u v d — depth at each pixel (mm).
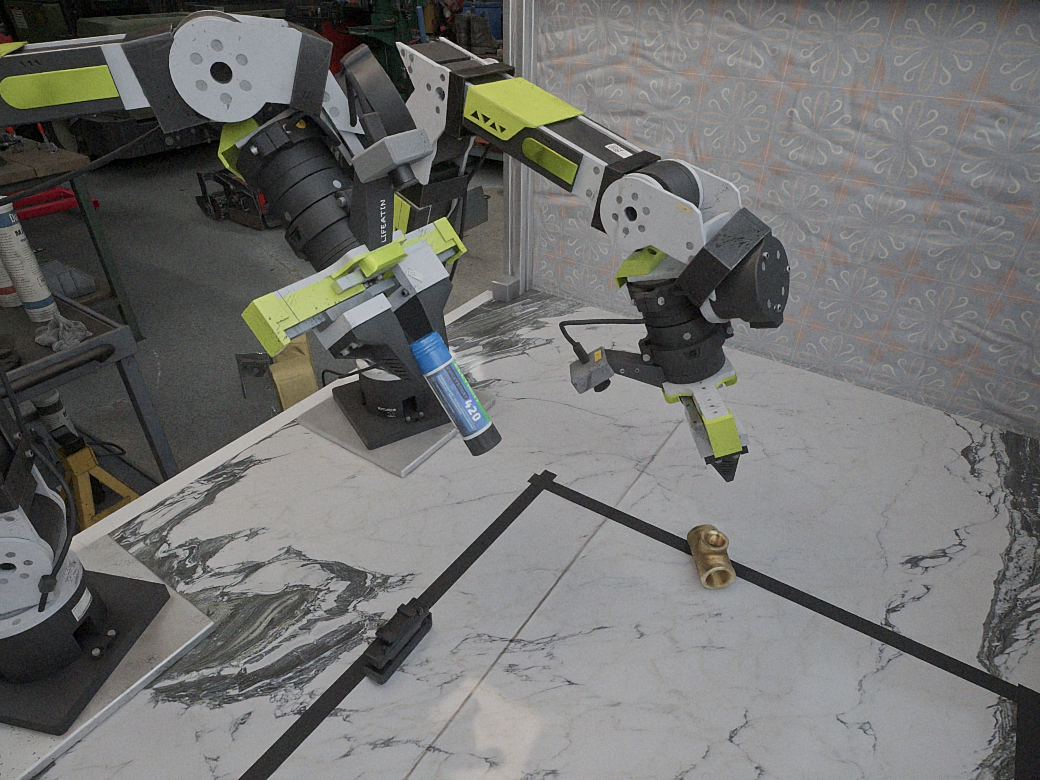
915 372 910
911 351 900
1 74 337
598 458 823
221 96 378
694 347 519
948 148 769
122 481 1569
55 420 1579
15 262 1259
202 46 362
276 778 502
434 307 466
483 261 3629
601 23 933
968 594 650
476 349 1049
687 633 611
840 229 879
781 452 835
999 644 603
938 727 538
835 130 828
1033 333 807
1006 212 766
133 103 368
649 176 481
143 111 4691
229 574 666
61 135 5035
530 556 688
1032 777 505
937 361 887
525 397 936
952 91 742
